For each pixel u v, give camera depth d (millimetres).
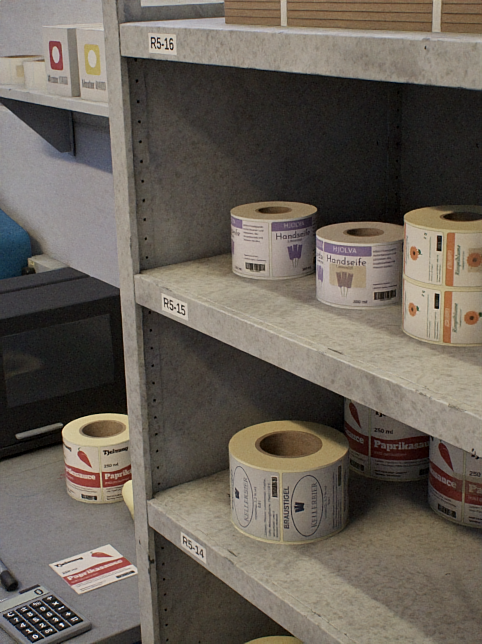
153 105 1385
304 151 1539
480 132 1503
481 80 860
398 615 1222
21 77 2426
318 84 1525
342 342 1130
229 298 1292
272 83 1480
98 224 2563
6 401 2176
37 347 2185
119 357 2302
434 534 1392
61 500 2036
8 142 2906
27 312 2162
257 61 1097
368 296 1233
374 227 1288
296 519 1368
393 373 1040
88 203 2585
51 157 2704
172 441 1527
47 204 2778
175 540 1455
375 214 1643
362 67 971
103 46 1991
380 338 1139
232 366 1557
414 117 1602
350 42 977
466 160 1534
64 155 2641
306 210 1388
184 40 1200
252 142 1485
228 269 1418
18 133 2840
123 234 1405
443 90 1545
